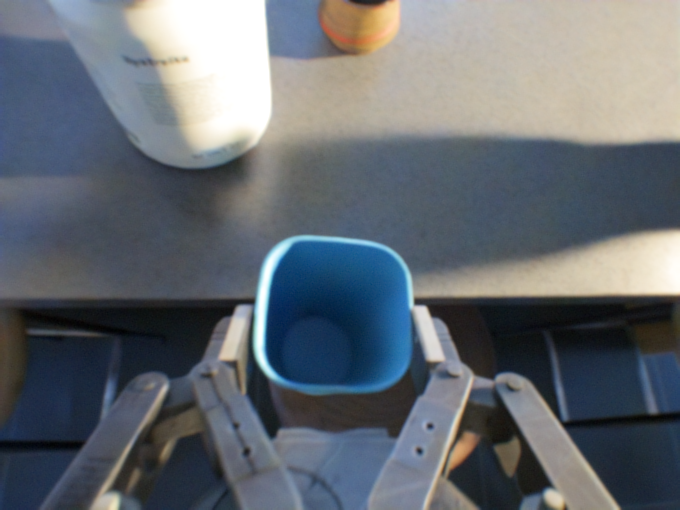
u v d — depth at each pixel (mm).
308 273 213
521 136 394
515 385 135
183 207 333
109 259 313
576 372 1279
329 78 390
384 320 208
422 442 110
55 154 335
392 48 411
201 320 1203
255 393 1157
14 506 1009
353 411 558
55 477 1039
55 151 336
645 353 1286
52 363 1122
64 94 354
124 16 211
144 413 122
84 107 352
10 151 332
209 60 245
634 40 455
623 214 379
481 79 411
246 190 344
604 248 365
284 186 349
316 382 255
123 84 251
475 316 616
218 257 323
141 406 125
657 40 459
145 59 230
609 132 408
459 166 375
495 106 402
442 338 166
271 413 1145
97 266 311
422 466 104
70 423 1081
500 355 1270
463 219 358
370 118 381
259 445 108
